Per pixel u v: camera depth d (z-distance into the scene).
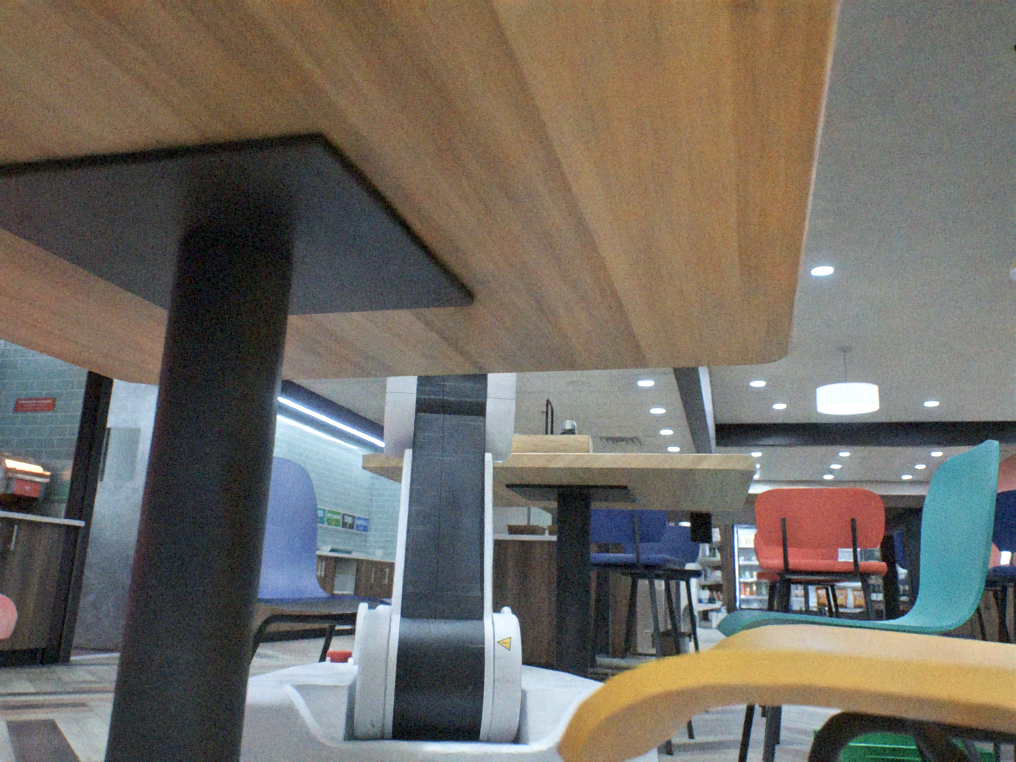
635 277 0.640
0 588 5.043
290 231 0.561
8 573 5.100
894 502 3.325
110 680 4.595
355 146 0.467
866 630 0.627
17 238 0.614
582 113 0.427
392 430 1.323
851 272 6.897
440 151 0.469
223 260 0.566
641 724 0.319
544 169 0.484
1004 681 0.231
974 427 12.036
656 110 0.423
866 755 2.379
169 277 0.655
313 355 0.889
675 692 0.270
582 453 1.611
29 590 5.245
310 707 1.070
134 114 0.446
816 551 4.542
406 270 0.621
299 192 0.506
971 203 5.674
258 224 0.553
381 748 0.995
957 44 4.101
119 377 1.017
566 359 0.869
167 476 0.534
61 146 0.482
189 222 0.555
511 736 1.094
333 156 0.465
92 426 5.817
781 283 0.643
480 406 1.330
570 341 0.806
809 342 8.753
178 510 0.526
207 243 0.569
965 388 10.327
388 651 1.077
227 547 0.530
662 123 0.434
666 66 0.388
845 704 0.286
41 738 2.861
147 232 0.573
